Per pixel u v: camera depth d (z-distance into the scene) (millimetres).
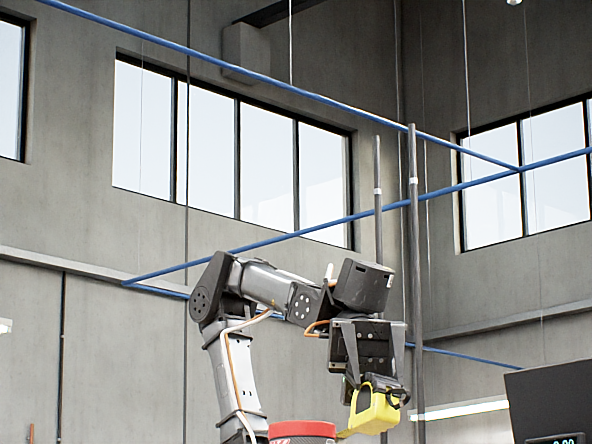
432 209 13019
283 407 11670
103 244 10751
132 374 10693
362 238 12729
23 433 9948
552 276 11989
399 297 12909
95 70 11034
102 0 11223
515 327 12150
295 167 12456
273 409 11591
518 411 4201
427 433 12583
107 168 10922
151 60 11499
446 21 13326
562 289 11897
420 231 13069
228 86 12015
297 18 12725
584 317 11700
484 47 12955
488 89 12832
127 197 10999
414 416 11938
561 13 12433
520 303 12161
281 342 11801
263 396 11545
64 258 10482
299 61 12631
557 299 11912
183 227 11325
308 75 12674
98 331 10559
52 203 10507
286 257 12036
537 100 12436
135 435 10599
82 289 10536
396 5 13720
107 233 10798
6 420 9876
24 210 10326
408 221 13190
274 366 11693
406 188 13279
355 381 1962
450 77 13165
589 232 11819
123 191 10984
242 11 12267
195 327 11203
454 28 13243
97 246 10709
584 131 12139
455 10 13275
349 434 2013
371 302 2103
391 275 2112
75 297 10479
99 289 10642
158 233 11138
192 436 10965
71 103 10812
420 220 13093
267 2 12502
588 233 11824
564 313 11769
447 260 12790
